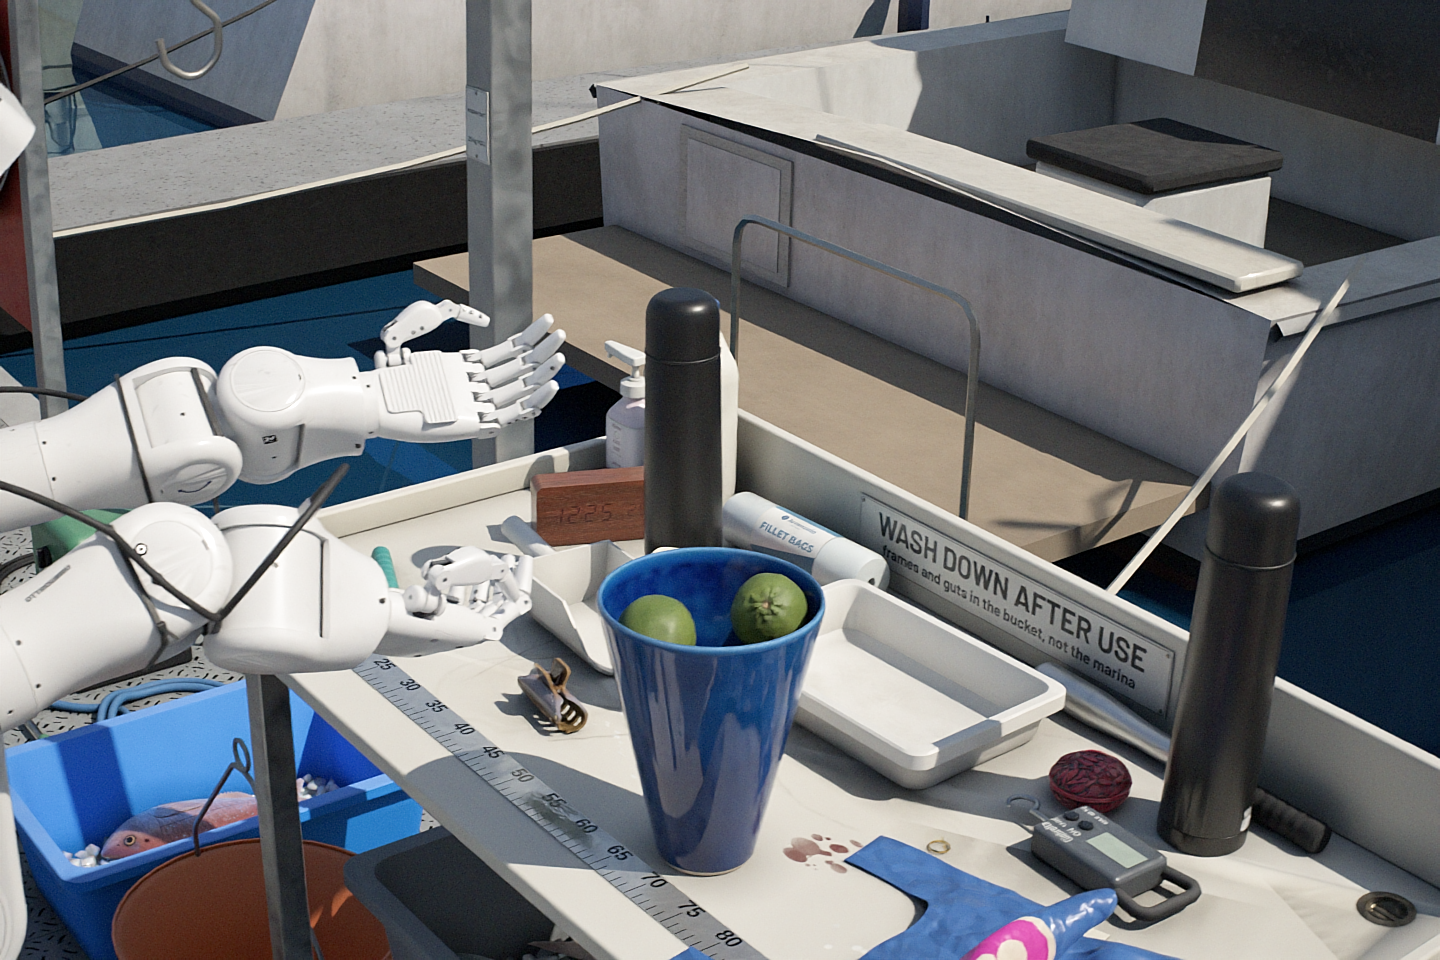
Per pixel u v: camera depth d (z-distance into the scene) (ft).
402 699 6.429
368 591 4.467
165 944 9.183
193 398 5.285
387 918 7.360
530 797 5.930
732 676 5.184
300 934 7.749
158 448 5.164
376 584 4.486
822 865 5.656
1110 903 5.199
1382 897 5.516
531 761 6.123
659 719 5.305
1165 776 5.758
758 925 5.389
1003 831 5.827
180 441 5.178
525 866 5.613
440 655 6.712
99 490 5.187
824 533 7.172
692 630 5.368
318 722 11.156
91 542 4.109
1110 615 6.384
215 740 10.807
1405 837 5.602
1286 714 5.878
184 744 10.698
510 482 7.895
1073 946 5.292
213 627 4.201
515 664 6.672
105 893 9.329
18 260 13.884
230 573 4.198
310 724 11.143
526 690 6.397
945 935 5.293
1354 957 5.258
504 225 8.353
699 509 6.853
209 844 9.497
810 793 5.999
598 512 7.477
